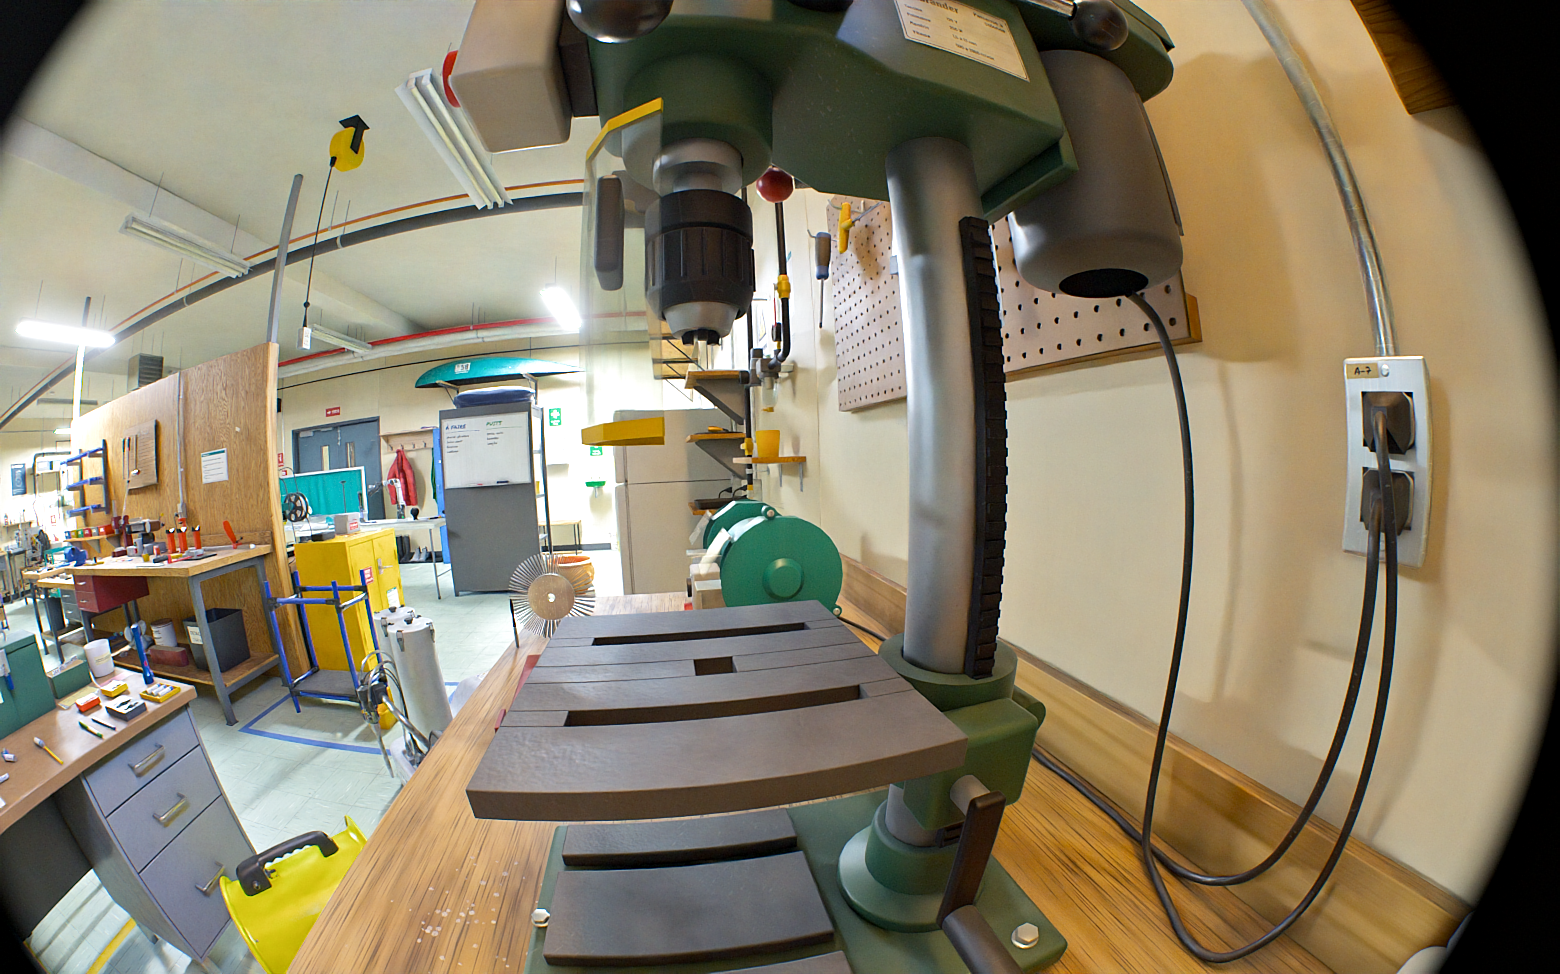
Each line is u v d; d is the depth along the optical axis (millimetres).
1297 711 156
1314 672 149
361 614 2355
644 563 2453
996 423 185
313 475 5138
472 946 200
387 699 1162
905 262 200
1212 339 223
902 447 747
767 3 124
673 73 144
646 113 136
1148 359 288
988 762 170
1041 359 390
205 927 368
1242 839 158
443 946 193
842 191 237
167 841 390
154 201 976
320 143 1580
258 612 2046
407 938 190
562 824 337
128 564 1312
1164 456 286
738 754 142
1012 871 253
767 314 1612
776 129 201
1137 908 180
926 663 215
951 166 176
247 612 2029
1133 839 242
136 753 397
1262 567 200
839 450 1032
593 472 6339
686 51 140
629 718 173
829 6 123
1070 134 170
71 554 1081
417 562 5711
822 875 262
